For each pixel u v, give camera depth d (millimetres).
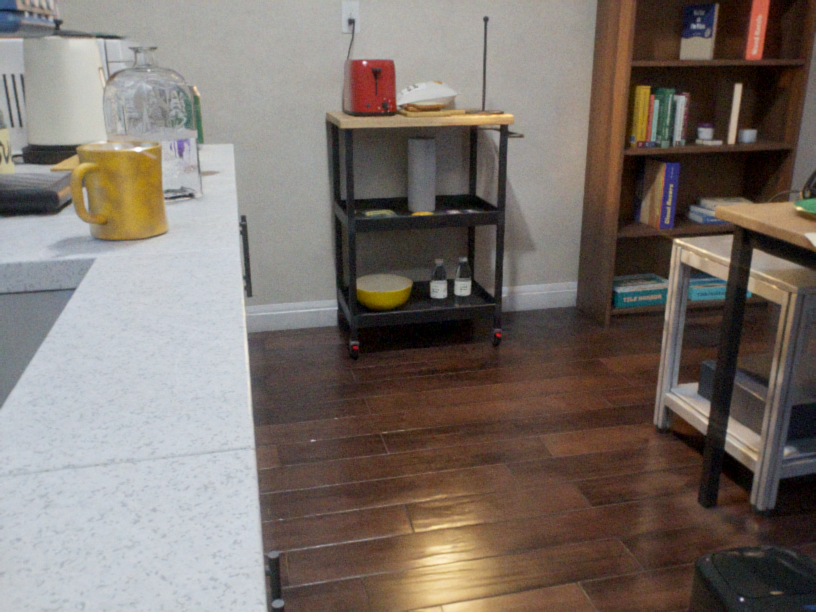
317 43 2829
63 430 388
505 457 2139
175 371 459
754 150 3315
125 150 750
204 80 2781
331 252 3091
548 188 3218
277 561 666
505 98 3056
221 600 267
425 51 2927
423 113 2602
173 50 2727
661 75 3151
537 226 3261
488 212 2757
